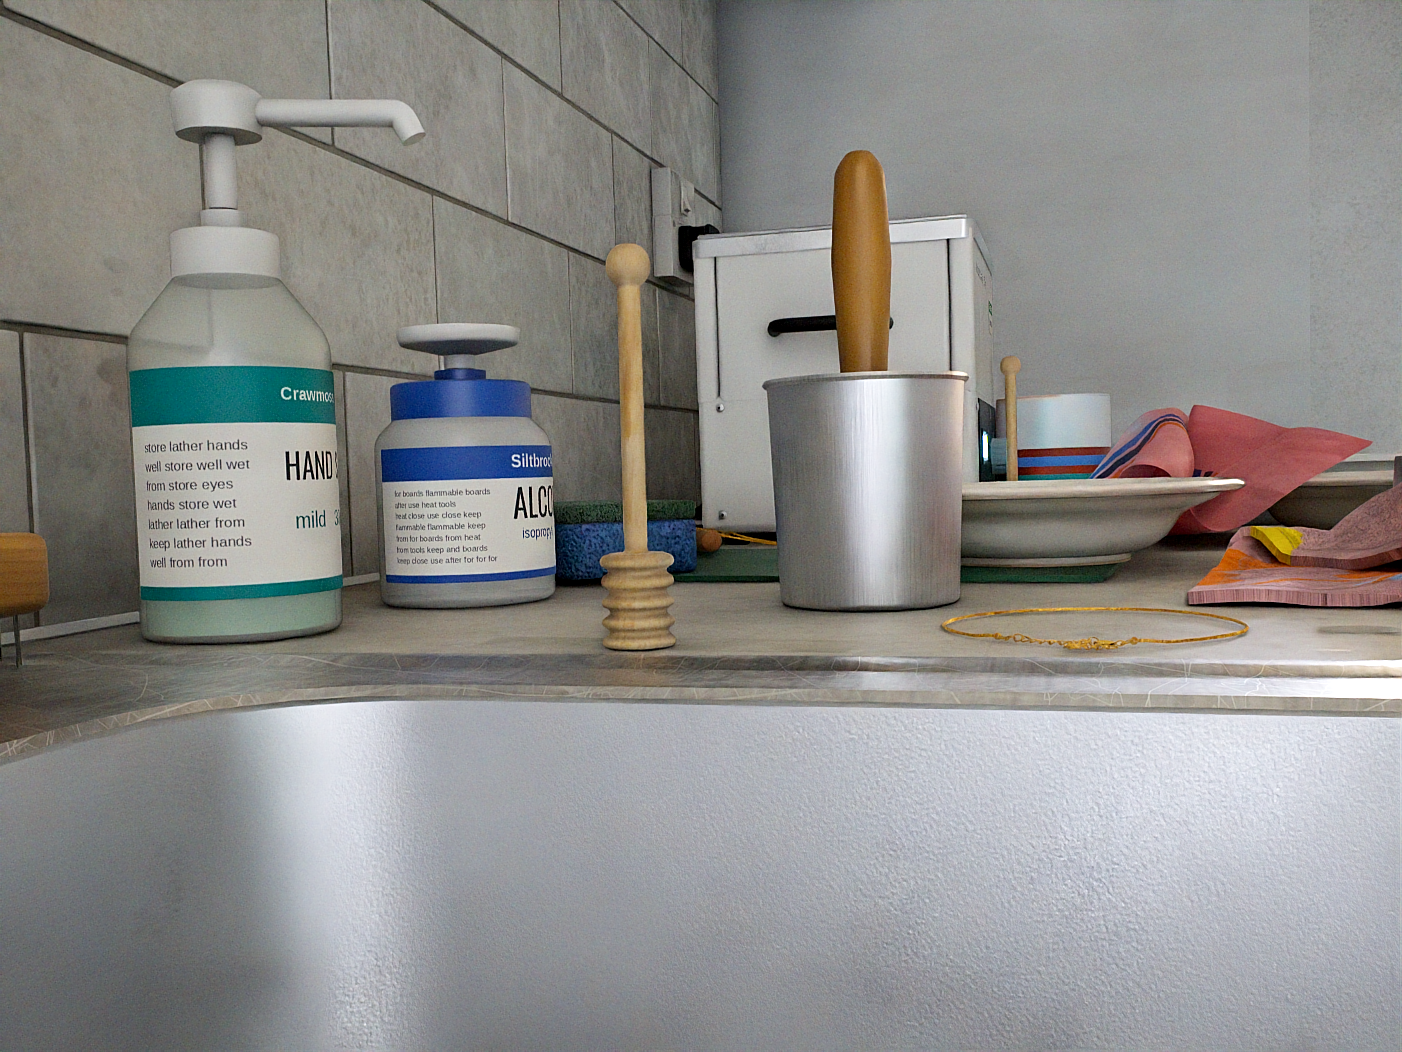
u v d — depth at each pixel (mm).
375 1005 301
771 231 850
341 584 444
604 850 291
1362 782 251
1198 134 1204
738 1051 283
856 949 276
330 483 435
